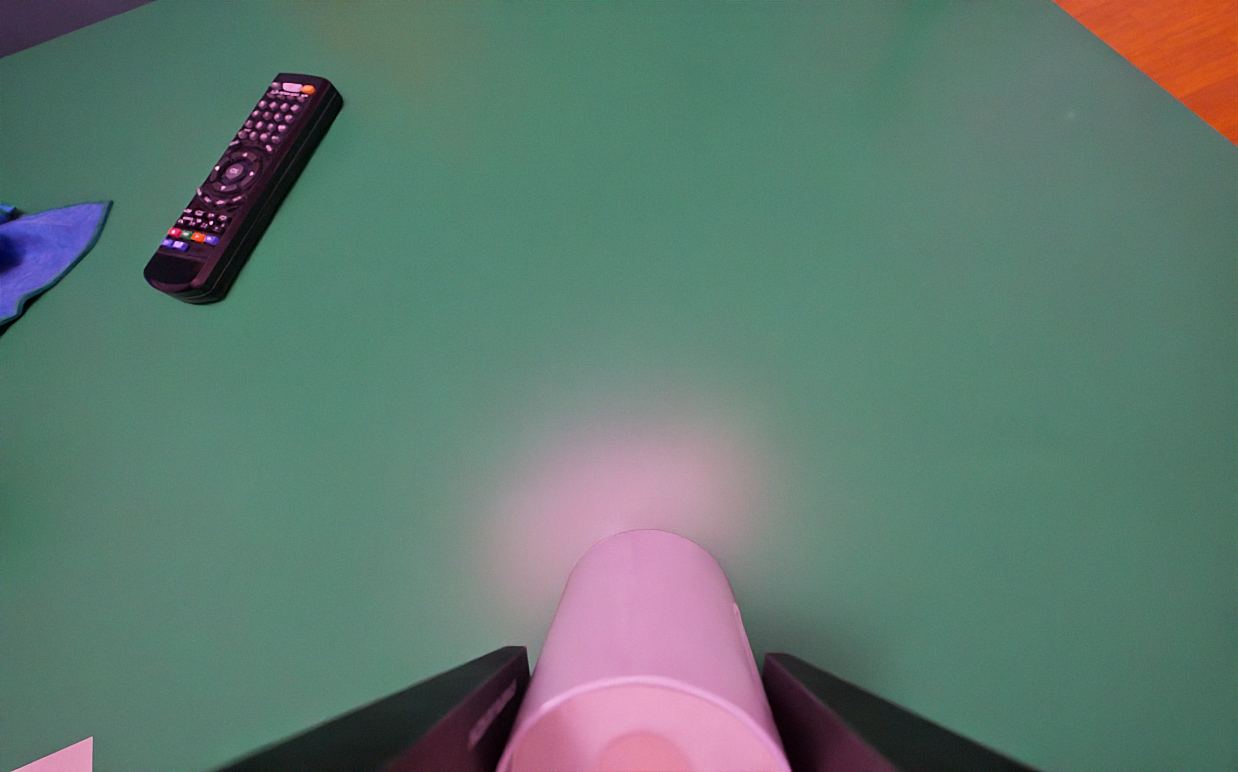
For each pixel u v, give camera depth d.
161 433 0.280
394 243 0.312
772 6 0.352
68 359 0.307
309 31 0.402
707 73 0.335
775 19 0.347
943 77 0.311
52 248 0.337
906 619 0.207
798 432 0.241
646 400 0.255
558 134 0.330
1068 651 0.197
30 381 0.304
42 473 0.279
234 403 0.282
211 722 0.222
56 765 0.223
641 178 0.309
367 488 0.254
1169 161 0.272
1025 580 0.208
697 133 0.317
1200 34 1.213
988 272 0.260
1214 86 1.153
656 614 0.095
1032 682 0.195
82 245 0.338
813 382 0.249
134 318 0.313
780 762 0.076
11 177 0.376
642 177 0.309
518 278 0.292
